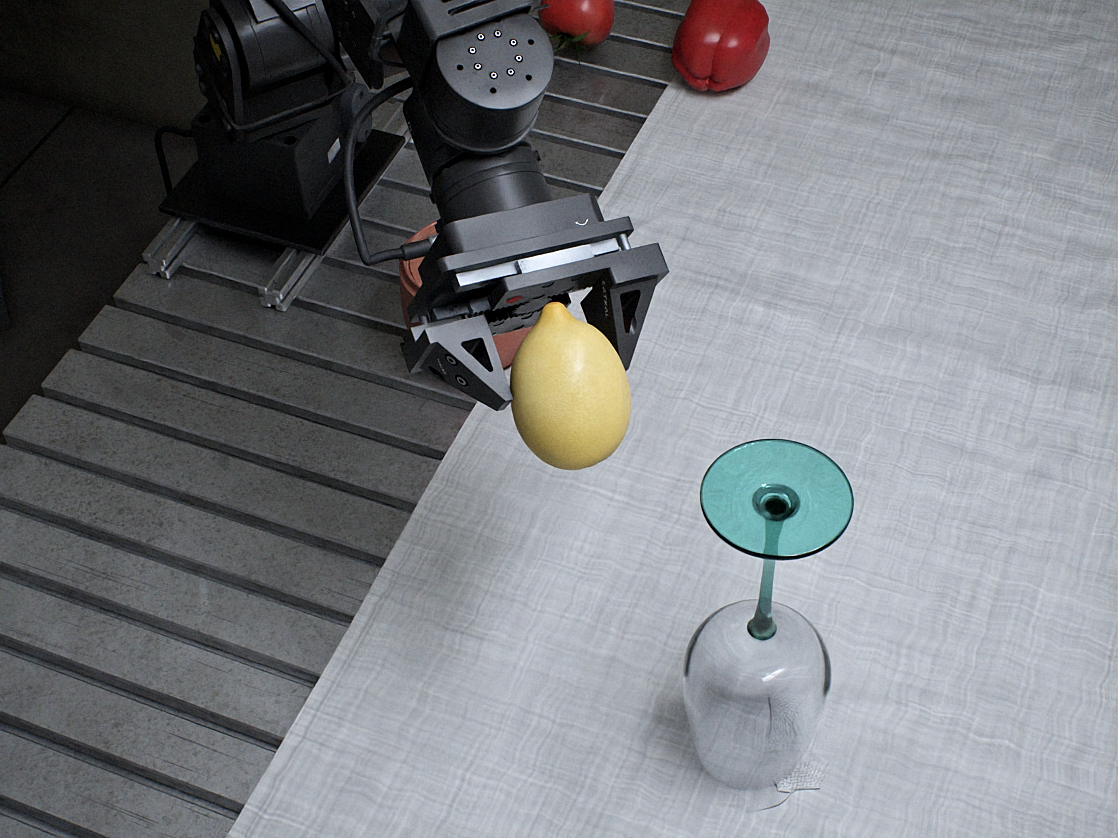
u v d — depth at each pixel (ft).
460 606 3.456
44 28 8.562
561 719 3.276
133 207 8.371
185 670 3.374
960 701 3.277
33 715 3.313
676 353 3.906
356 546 3.569
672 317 3.981
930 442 3.711
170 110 8.641
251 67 3.709
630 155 4.372
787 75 4.575
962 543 3.528
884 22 4.723
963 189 4.255
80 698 3.337
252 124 3.907
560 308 2.732
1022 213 4.191
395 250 2.837
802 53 4.638
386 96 2.863
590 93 4.550
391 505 3.689
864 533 3.552
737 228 4.179
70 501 3.667
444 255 2.753
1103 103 4.467
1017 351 3.883
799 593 3.456
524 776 3.196
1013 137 4.383
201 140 4.058
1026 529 3.544
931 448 3.700
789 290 4.030
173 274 4.128
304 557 3.552
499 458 3.712
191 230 4.148
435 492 3.654
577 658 3.367
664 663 3.354
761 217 4.204
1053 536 3.526
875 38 4.675
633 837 3.107
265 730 3.279
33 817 3.210
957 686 3.300
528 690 3.321
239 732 3.323
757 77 4.572
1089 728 3.231
